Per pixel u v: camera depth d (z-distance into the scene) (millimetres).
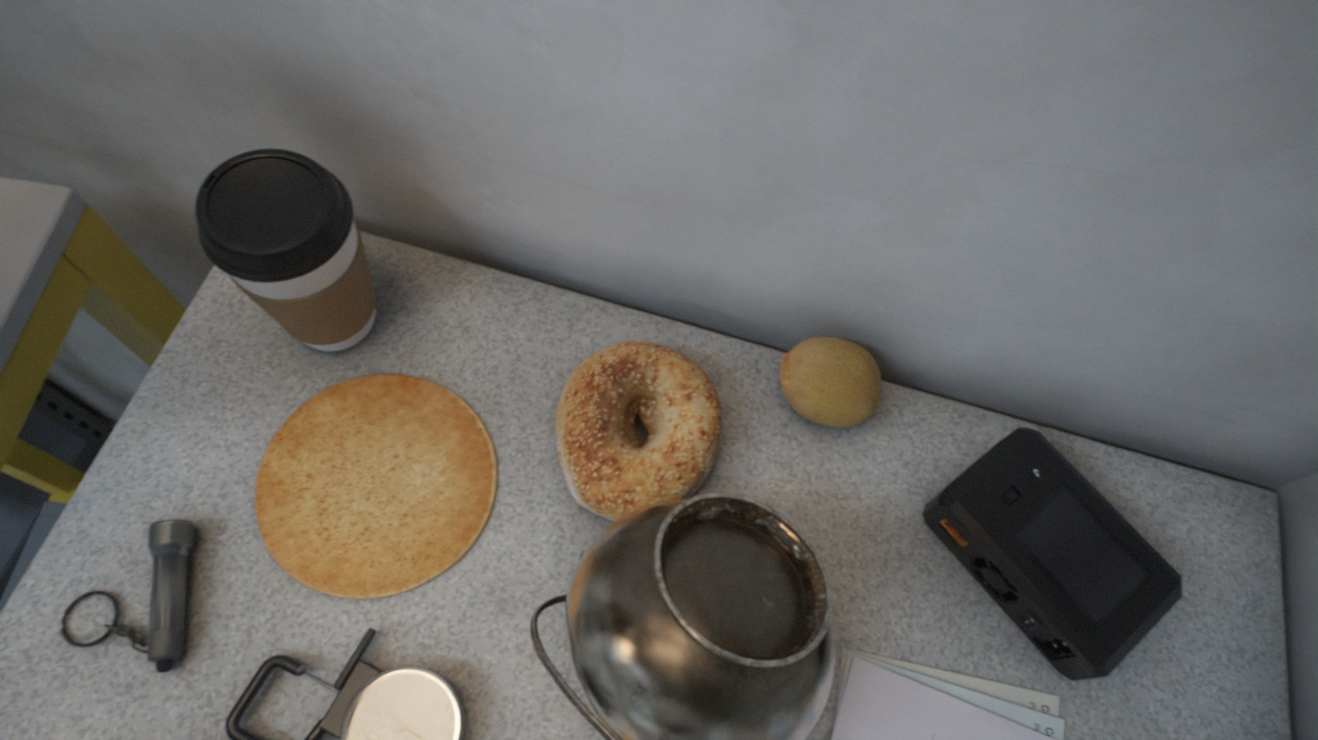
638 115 337
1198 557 432
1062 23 250
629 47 305
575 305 461
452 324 449
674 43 298
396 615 383
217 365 426
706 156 348
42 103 459
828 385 409
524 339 449
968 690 390
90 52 402
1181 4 235
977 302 388
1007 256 353
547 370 442
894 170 325
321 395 421
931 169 319
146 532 388
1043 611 377
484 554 398
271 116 409
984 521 390
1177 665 407
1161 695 400
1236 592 426
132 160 490
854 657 390
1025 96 277
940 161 314
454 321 450
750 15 278
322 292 368
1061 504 397
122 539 386
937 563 418
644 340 455
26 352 433
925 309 404
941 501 399
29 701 354
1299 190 282
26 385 436
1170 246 321
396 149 405
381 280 456
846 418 418
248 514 396
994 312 391
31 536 939
